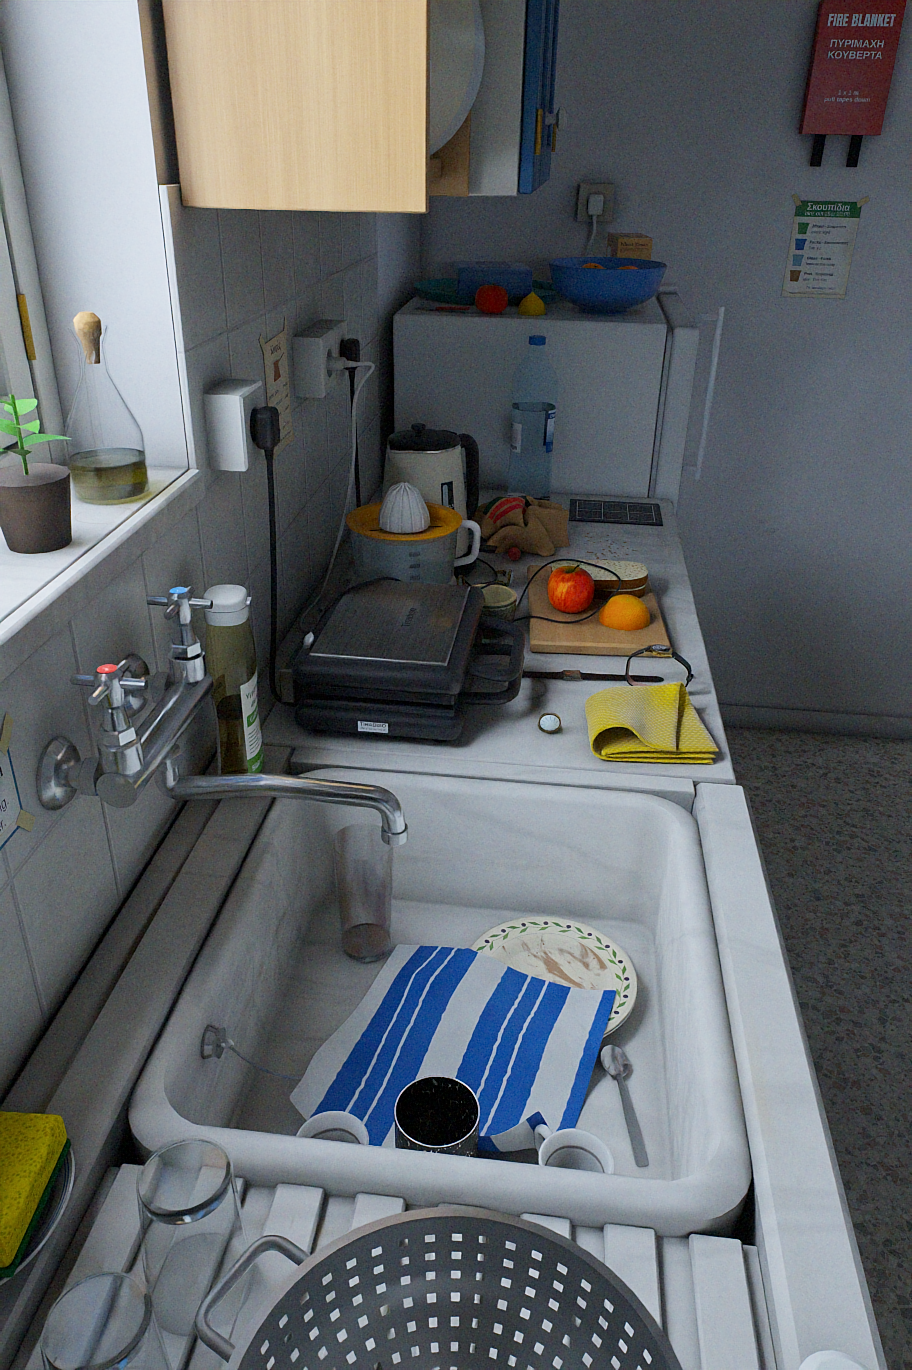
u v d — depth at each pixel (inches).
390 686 46.15
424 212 37.41
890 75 85.63
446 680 45.67
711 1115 30.08
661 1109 38.19
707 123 90.41
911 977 83.07
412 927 46.81
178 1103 31.41
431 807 45.41
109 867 36.34
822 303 96.26
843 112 87.29
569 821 44.86
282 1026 41.45
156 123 36.50
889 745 115.43
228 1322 25.32
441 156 49.12
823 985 82.10
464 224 96.76
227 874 39.21
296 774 46.89
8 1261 24.13
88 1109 29.64
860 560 107.70
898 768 111.16
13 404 31.40
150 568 38.03
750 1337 24.92
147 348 39.85
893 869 95.52
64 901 33.06
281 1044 40.62
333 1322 22.59
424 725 46.93
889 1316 58.87
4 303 36.99
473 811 45.23
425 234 97.60
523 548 69.96
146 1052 31.69
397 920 47.21
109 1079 30.60
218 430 42.70
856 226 92.80
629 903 46.64
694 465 105.04
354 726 47.39
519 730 49.23
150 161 36.60
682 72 88.81
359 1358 22.64
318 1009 42.29
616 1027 40.73
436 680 45.72
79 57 35.28
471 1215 23.14
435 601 52.25
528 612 61.64
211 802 43.44
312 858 46.99
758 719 117.76
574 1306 22.64
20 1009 30.71
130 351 39.99
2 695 28.40
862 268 94.43
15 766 29.38
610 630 57.70
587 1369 22.21
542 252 97.11
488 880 47.00
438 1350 23.14
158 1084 30.47
